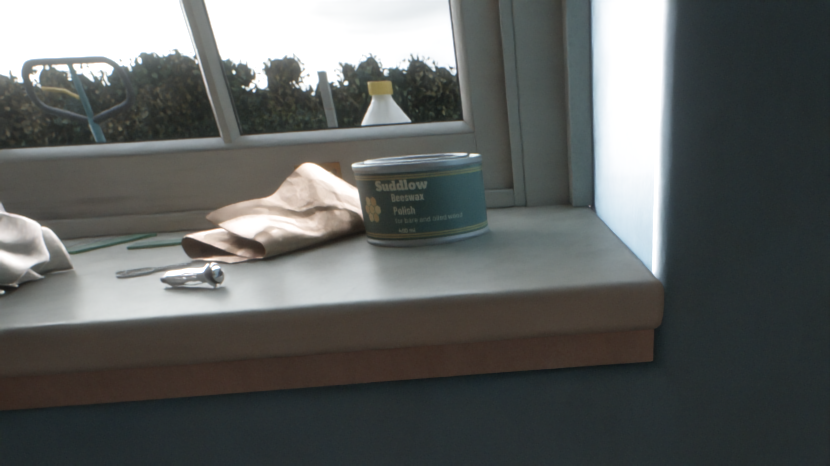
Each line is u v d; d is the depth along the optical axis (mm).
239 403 384
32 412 383
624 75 405
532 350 377
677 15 293
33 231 415
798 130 320
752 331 377
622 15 395
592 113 576
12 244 407
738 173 329
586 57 551
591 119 579
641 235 393
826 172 331
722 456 423
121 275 426
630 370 390
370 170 448
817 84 309
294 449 401
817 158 327
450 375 382
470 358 377
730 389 396
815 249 353
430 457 410
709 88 308
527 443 409
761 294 365
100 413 383
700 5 290
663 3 297
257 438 395
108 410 383
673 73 306
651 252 368
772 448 422
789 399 403
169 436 390
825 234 349
